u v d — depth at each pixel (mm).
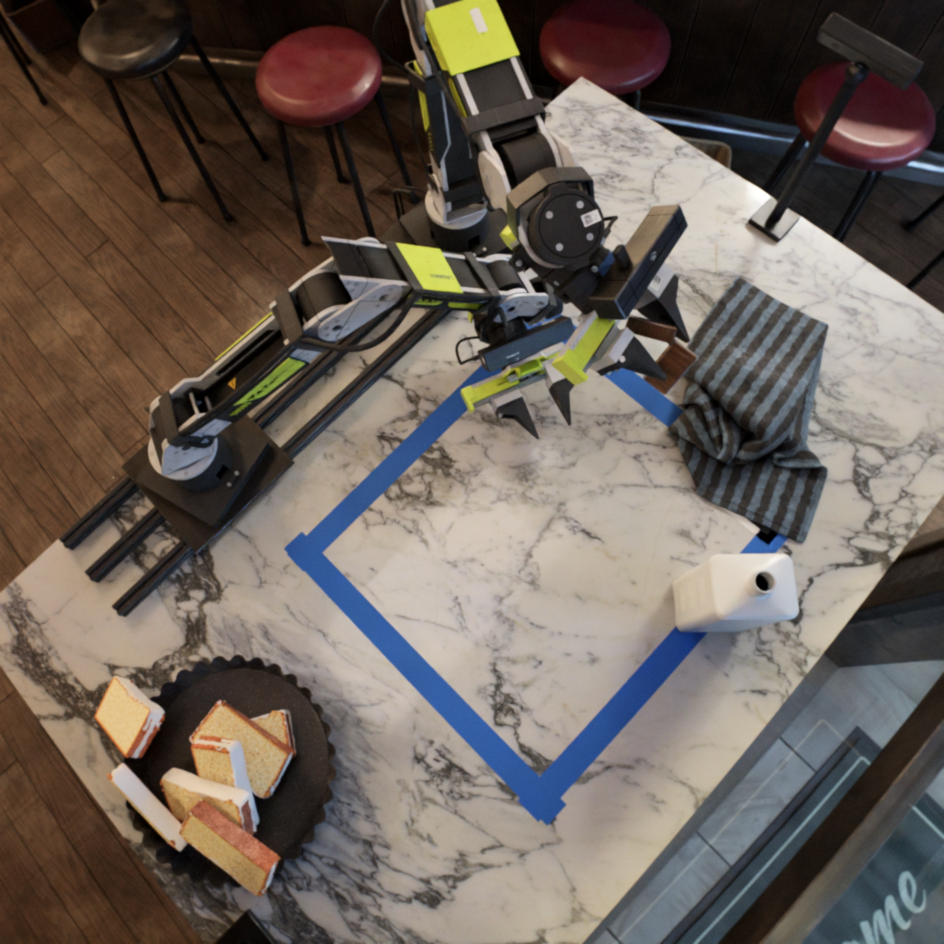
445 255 835
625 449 985
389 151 2285
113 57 1693
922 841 1497
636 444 986
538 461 989
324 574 960
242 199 2269
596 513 958
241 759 812
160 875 848
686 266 1075
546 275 670
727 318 1026
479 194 951
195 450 880
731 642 886
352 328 781
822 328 1003
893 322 1016
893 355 998
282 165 2303
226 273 2184
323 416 1022
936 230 2025
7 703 1782
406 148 2283
